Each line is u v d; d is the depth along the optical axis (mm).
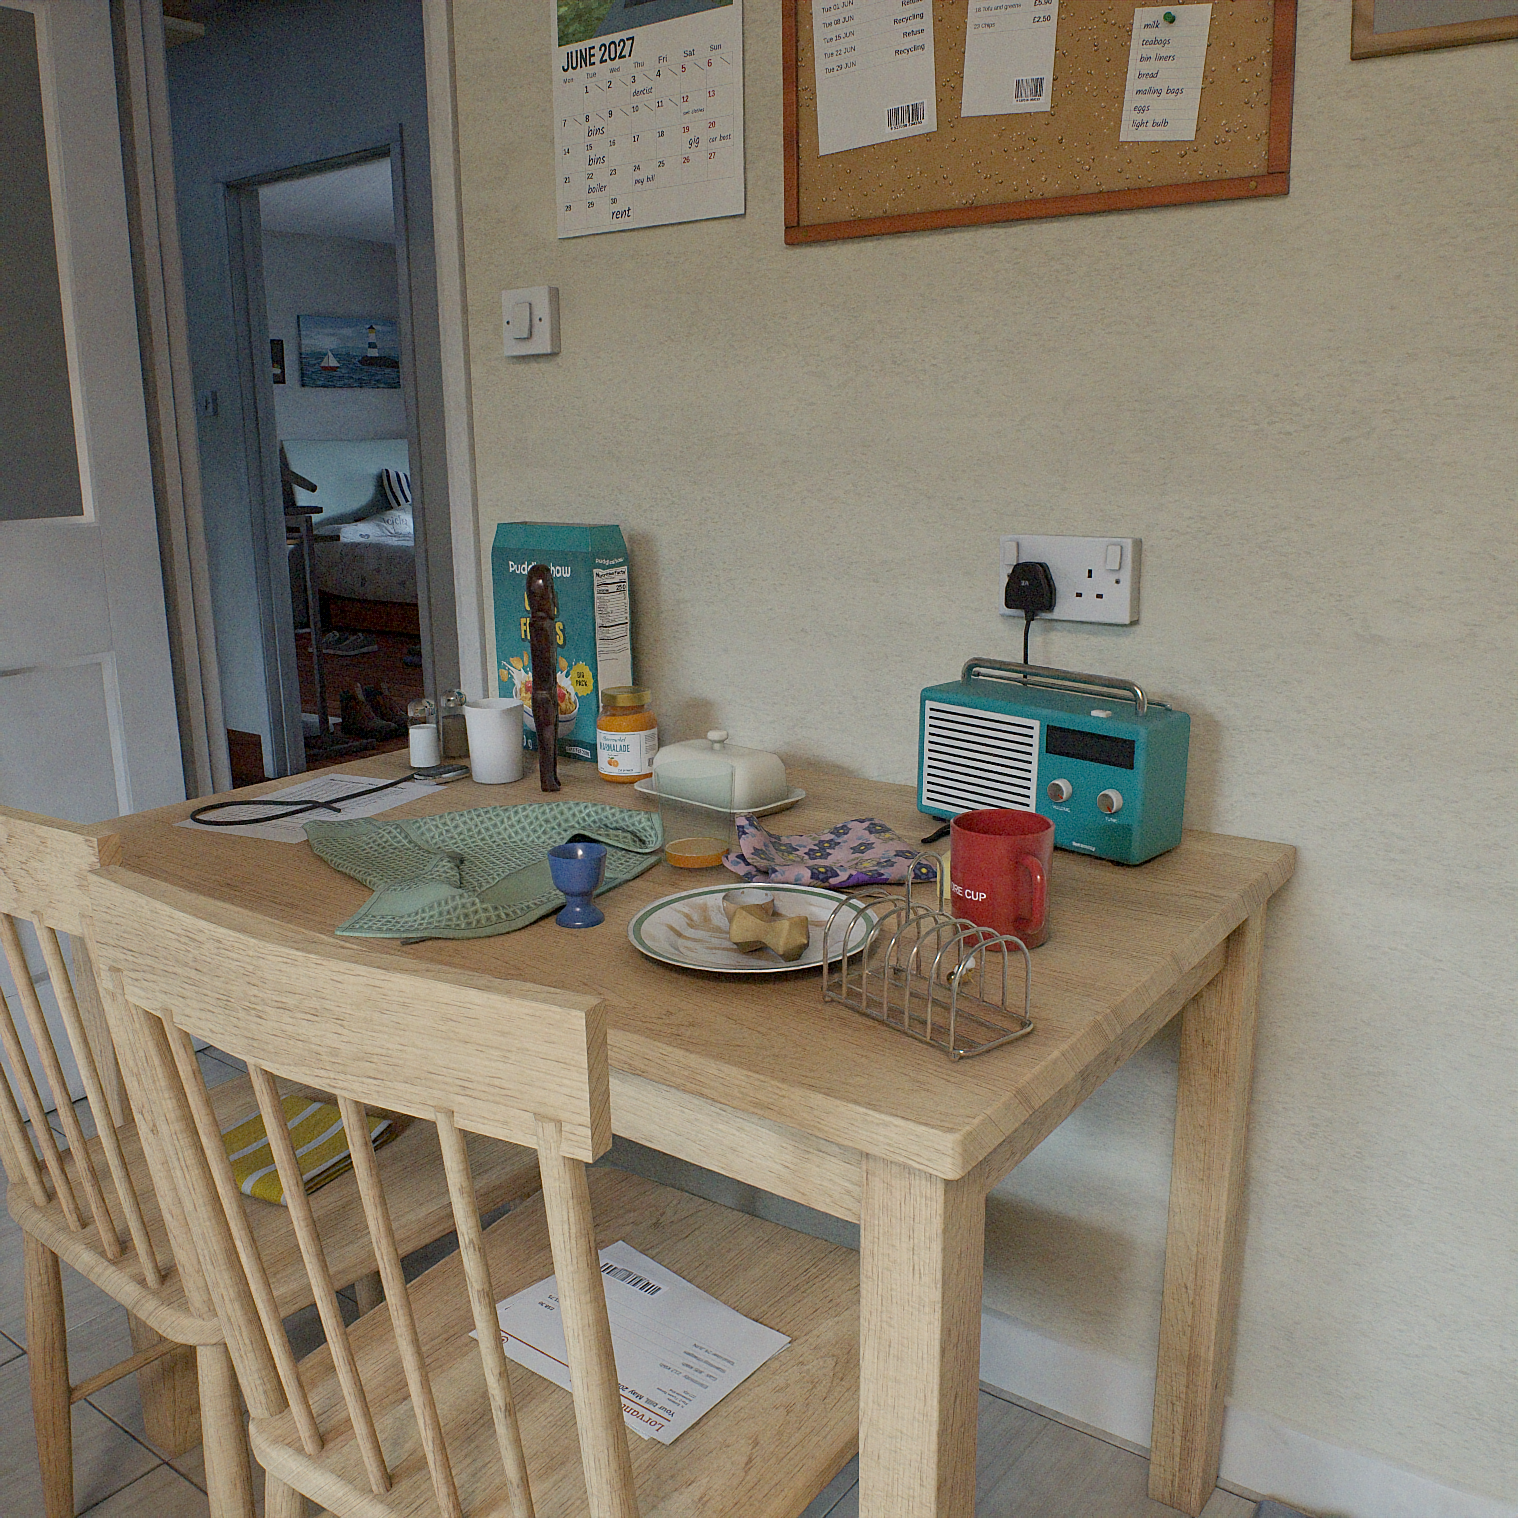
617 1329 1084
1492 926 1258
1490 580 1204
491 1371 770
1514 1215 1293
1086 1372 1600
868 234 1486
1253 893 1230
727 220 1605
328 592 8683
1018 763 1333
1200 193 1273
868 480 1561
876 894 1200
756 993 1002
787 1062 890
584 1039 656
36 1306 1331
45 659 2297
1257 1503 1456
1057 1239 1607
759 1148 938
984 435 1466
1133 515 1387
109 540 2367
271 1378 981
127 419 2367
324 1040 740
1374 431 1237
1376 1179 1367
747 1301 1121
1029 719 1315
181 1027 829
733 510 1681
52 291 2243
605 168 1686
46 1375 1349
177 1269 1168
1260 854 1312
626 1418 982
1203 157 1270
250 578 4692
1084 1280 1595
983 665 1389
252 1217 1249
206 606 2588
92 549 2344
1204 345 1312
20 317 2204
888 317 1506
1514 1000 1258
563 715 1741
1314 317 1248
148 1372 1552
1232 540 1333
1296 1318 1446
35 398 2242
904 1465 890
